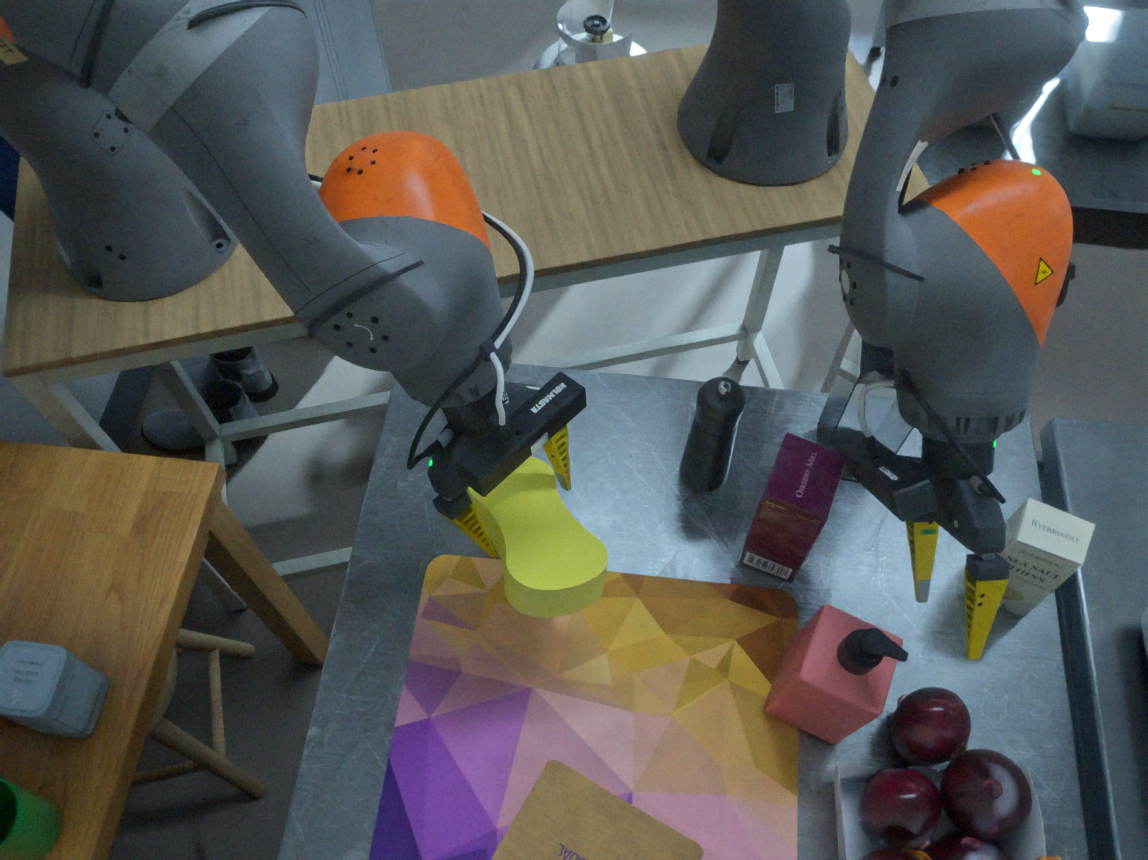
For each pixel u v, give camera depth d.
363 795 0.882
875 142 0.674
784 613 0.969
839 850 0.851
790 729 0.911
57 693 0.980
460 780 0.886
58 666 0.989
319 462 2.073
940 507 0.765
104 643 1.115
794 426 1.083
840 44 1.151
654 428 1.081
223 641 1.738
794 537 0.898
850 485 1.046
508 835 0.860
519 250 0.743
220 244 1.205
